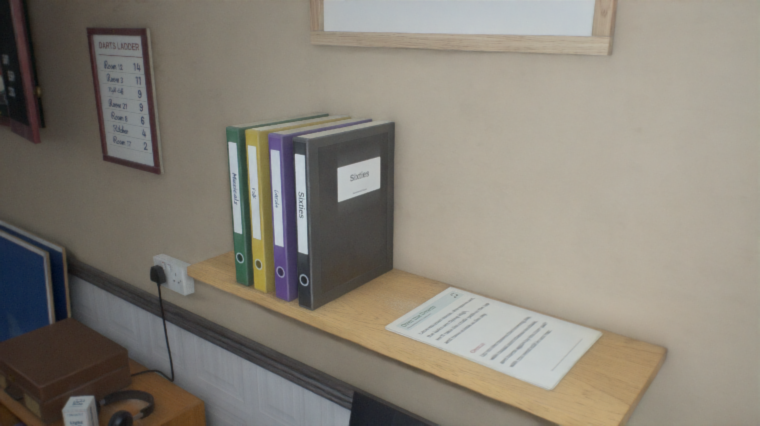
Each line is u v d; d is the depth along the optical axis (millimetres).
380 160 1188
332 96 1303
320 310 1110
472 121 1112
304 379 1547
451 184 1171
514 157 1077
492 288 1168
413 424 1349
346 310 1111
